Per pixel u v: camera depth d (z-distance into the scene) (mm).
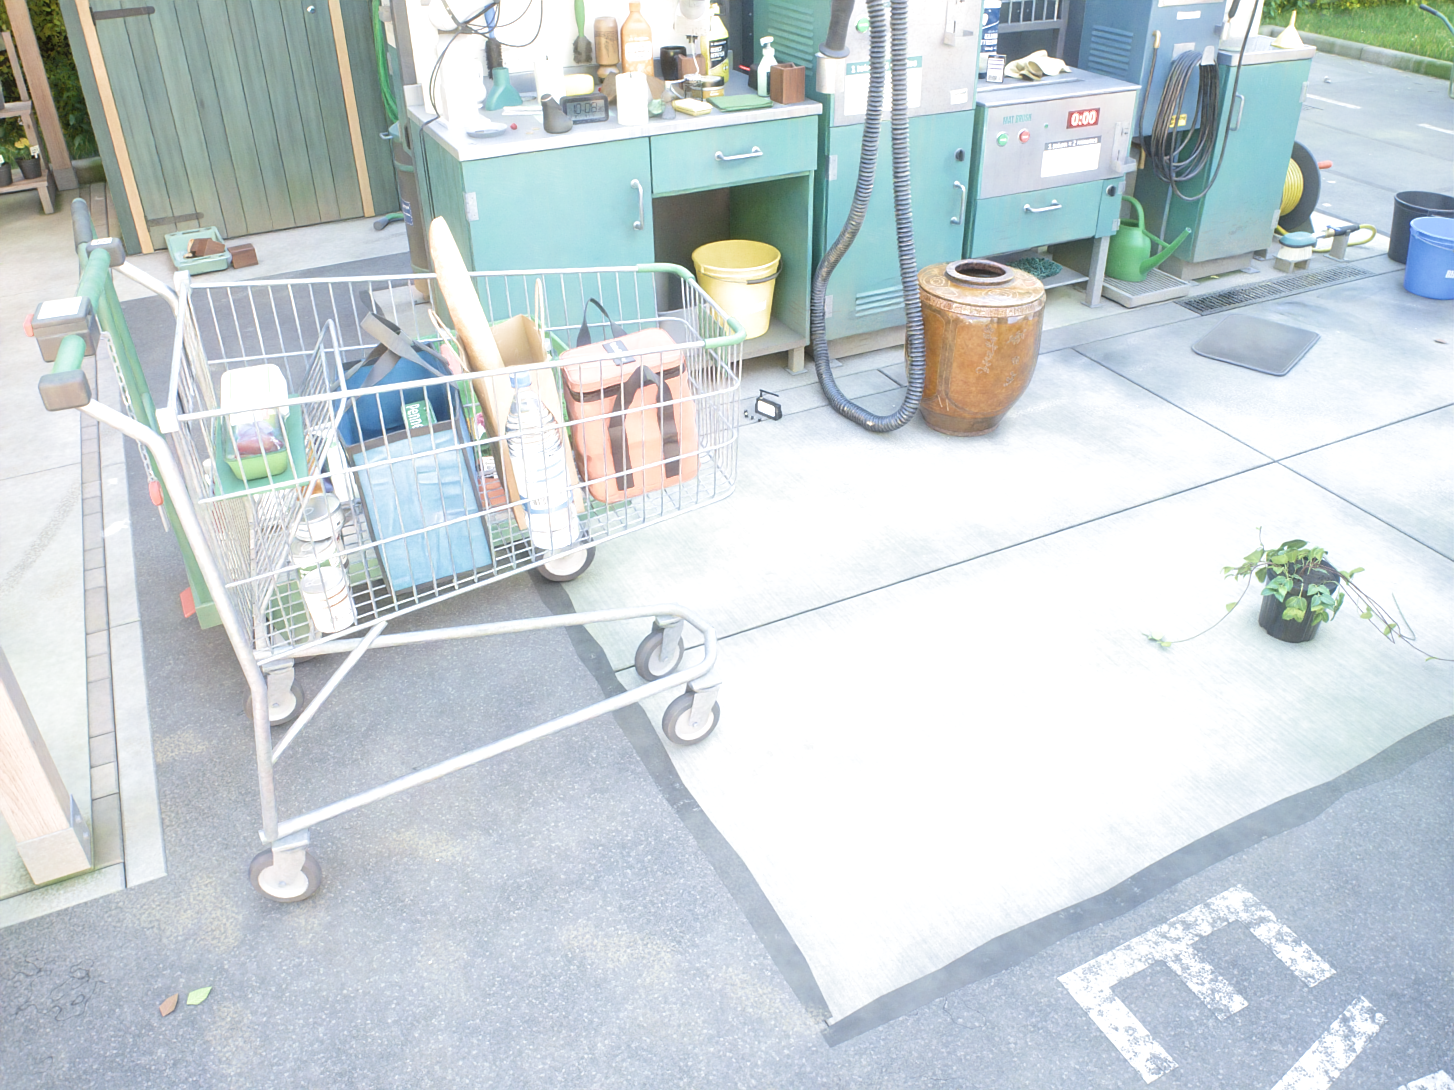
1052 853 2099
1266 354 3941
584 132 3083
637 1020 1817
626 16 3562
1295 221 4889
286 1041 1783
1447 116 7069
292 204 5169
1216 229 4403
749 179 3401
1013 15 4406
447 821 2179
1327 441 3423
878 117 3133
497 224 3099
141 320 4330
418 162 3450
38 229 5320
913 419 3560
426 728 2399
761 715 2426
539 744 2356
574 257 3248
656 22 3614
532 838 2142
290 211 5180
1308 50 4156
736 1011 1830
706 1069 1744
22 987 1859
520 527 2017
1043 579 2833
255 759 2321
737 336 1842
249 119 4916
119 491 3240
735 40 4010
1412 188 5694
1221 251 4476
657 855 2106
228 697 2484
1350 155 6223
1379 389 3725
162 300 4504
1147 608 2728
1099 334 4110
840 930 1962
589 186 3165
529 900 2020
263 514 2135
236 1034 1792
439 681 2527
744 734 2378
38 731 1984
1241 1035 1774
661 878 2061
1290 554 2544
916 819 2174
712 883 2050
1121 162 4014
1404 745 2317
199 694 2492
